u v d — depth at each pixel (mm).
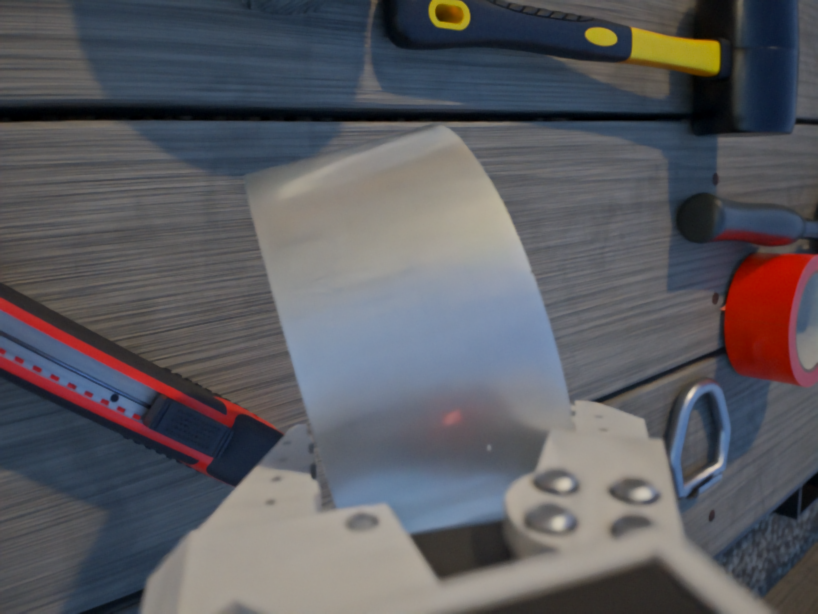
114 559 246
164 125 244
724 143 501
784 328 480
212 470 238
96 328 235
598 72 398
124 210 238
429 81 318
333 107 290
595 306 418
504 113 372
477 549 86
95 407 212
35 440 226
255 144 266
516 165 362
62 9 218
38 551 229
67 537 235
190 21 246
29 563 227
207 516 268
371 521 86
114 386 216
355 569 76
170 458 244
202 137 253
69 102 225
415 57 312
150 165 242
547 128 375
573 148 391
